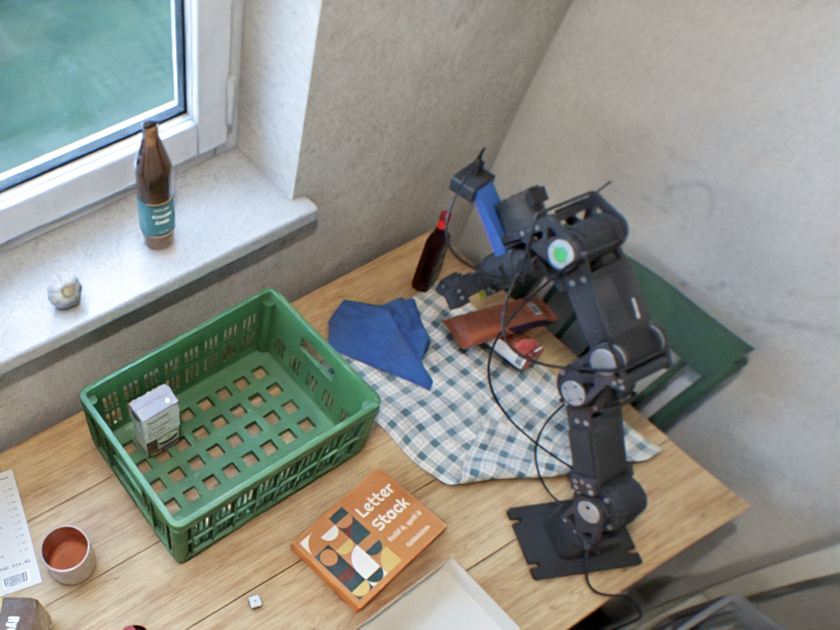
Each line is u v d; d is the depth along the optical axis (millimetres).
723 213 1106
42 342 1053
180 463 1200
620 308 835
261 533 1145
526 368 1268
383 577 1076
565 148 1264
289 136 1079
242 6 1012
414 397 1251
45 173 1078
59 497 1194
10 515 1183
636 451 1178
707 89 1062
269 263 1275
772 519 1287
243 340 1332
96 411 1072
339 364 1096
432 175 1332
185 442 1233
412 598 1079
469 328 1228
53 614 1099
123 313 1097
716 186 1098
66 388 1245
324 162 1130
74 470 1218
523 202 885
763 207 1069
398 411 1239
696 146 1096
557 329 1485
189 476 1187
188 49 1027
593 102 1187
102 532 1160
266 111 1100
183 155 1152
